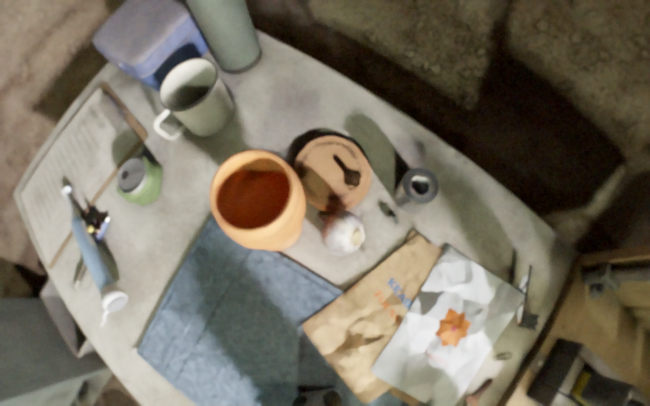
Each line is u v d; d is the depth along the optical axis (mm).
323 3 862
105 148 399
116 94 432
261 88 421
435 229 365
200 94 409
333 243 313
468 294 340
